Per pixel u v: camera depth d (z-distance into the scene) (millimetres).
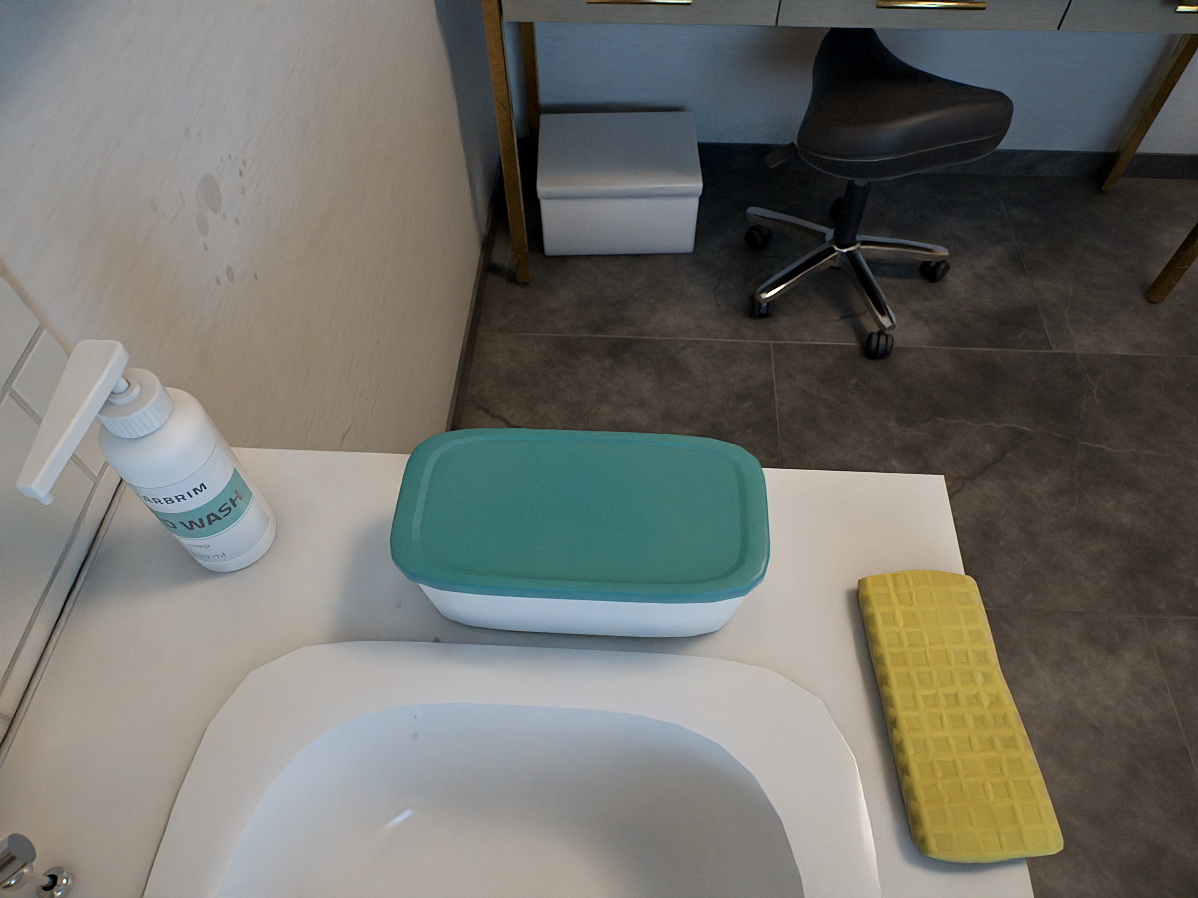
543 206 1842
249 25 751
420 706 479
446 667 486
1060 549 1509
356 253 1056
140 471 432
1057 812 1257
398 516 466
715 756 474
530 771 544
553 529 462
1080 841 1234
